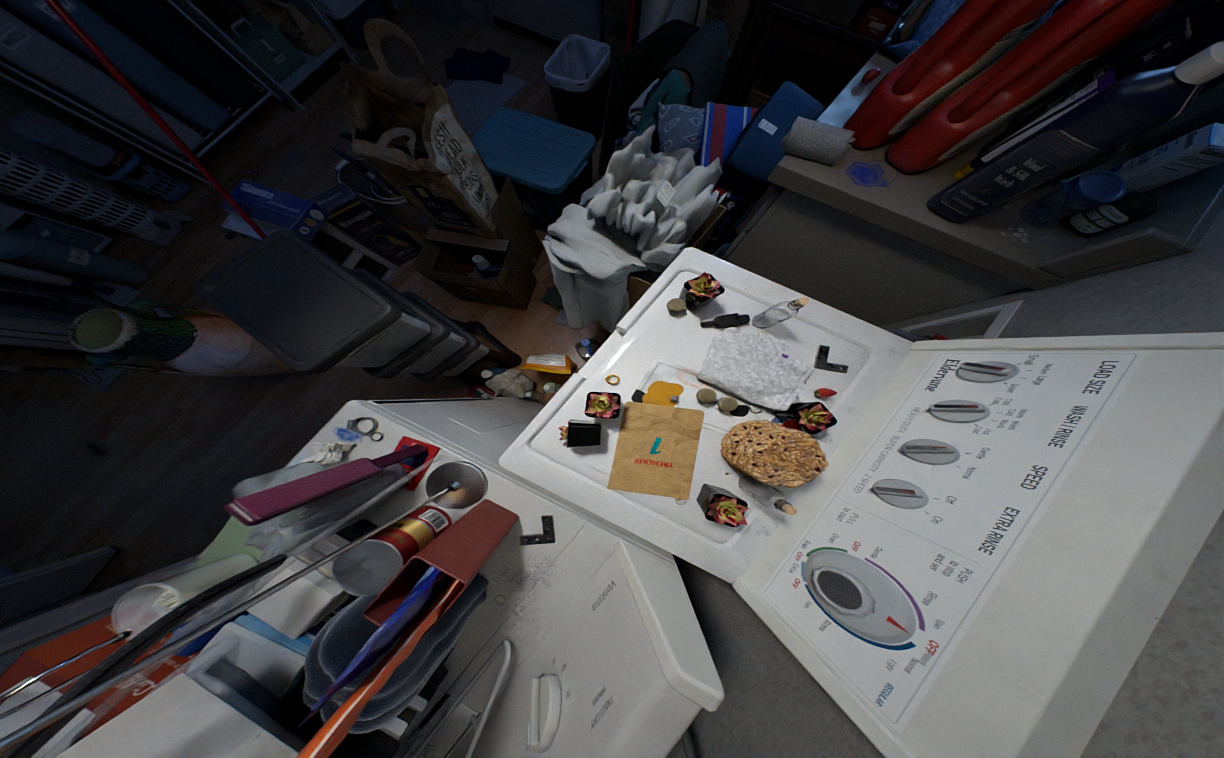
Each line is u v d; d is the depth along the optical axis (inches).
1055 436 10.95
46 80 42.11
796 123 17.73
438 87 25.65
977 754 8.12
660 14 33.84
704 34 28.56
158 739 7.56
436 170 29.04
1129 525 8.73
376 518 16.20
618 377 16.92
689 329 17.56
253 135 60.87
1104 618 8.14
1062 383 11.75
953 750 8.40
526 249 50.49
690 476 16.39
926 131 16.89
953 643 9.57
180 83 50.05
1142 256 15.40
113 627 12.71
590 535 15.96
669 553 17.00
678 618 11.61
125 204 55.68
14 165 43.90
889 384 16.87
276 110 61.60
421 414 20.11
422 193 35.15
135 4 42.98
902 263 22.87
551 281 56.02
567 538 15.96
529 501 16.23
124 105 47.57
